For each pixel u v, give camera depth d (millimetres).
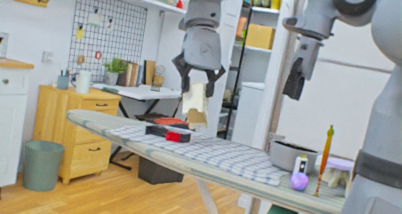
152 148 1087
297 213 936
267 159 1200
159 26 4566
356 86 2557
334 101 2613
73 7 3463
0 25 2932
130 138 1137
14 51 3076
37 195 2980
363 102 2544
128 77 4027
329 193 984
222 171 997
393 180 672
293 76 1185
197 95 1150
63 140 3248
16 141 2742
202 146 1207
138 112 4591
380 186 684
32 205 2808
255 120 5269
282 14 3332
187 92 1142
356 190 718
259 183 957
